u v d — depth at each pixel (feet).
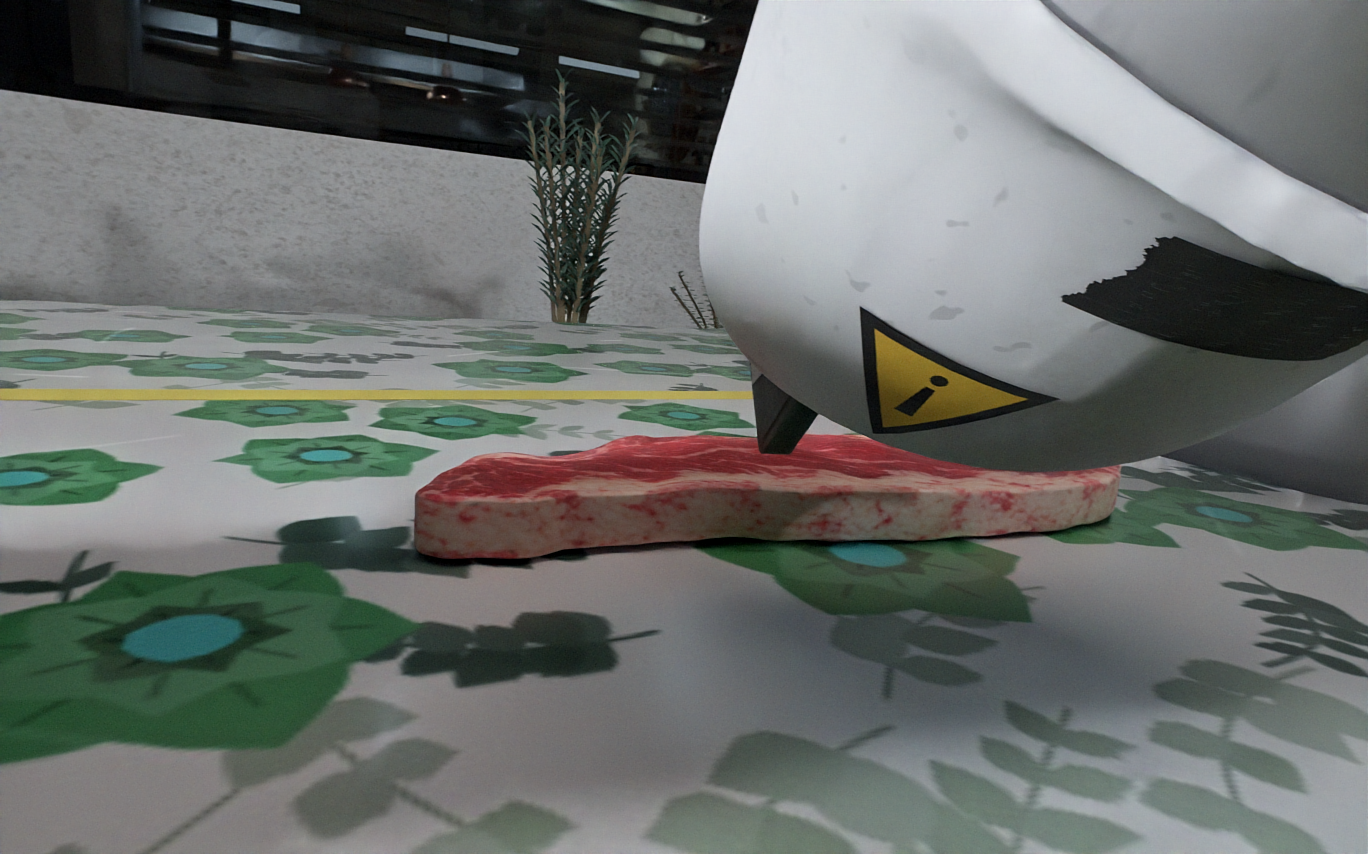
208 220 2.390
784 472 0.466
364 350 1.019
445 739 0.247
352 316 1.396
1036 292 0.208
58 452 0.494
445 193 2.667
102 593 0.319
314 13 16.072
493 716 0.261
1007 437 0.269
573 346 1.245
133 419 0.587
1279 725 0.299
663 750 0.251
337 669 0.280
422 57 17.639
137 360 0.817
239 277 2.456
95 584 0.327
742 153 0.245
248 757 0.230
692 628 0.336
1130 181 0.169
